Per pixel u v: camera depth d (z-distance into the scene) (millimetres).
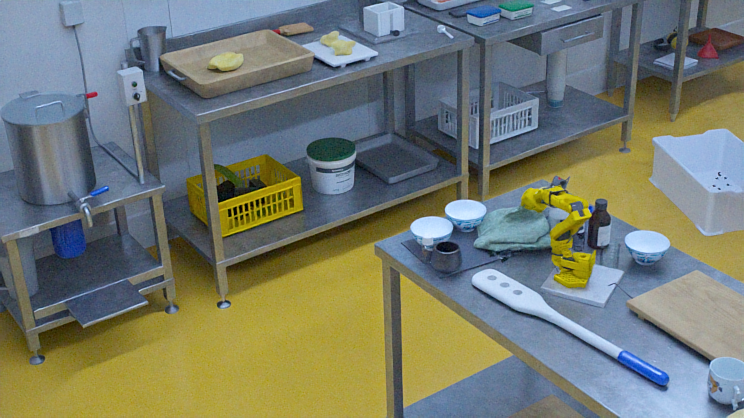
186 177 4792
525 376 3476
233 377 3912
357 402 3760
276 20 4668
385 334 3160
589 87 6135
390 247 2996
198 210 4525
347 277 4498
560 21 4803
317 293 4396
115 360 4030
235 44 4414
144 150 4615
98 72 4349
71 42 4233
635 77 5289
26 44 4130
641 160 5392
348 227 4880
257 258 4662
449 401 3376
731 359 2362
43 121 4047
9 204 3940
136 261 4365
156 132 4614
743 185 5046
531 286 2793
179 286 4479
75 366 4004
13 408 3795
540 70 5868
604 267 2835
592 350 2536
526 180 5238
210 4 4528
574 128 5242
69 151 3860
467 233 3043
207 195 4072
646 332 2593
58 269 4329
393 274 3037
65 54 4238
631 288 2768
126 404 3793
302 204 4557
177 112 4636
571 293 2730
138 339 4147
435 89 5468
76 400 3823
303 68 4214
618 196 5058
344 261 4614
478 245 2947
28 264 4372
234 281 4500
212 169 4032
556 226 2728
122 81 3785
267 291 4422
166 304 4360
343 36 4522
